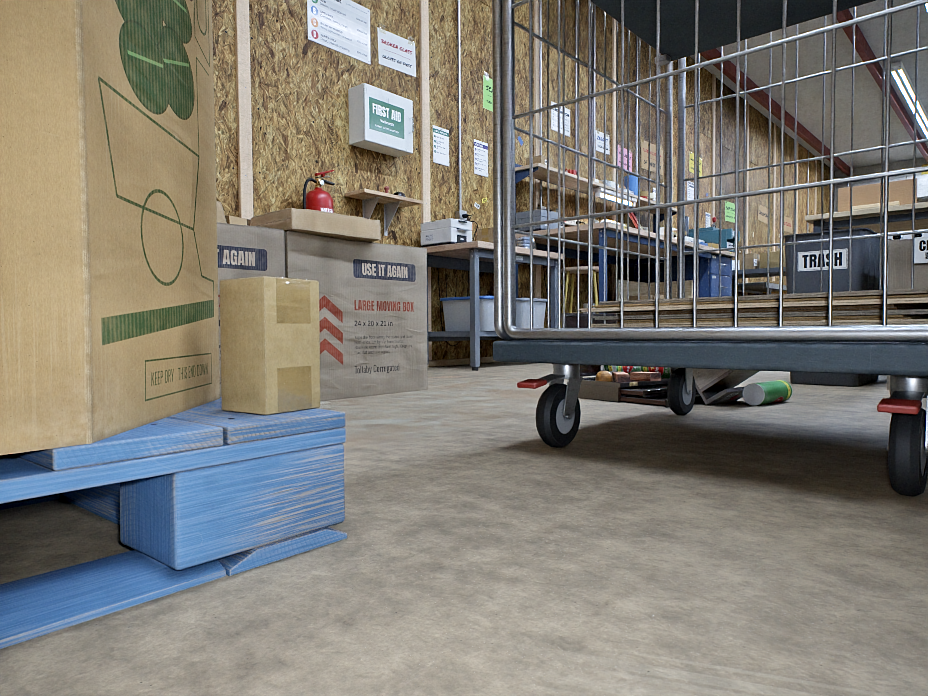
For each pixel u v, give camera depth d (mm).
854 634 491
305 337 729
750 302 1194
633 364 1035
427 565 634
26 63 490
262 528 638
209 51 838
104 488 889
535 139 4861
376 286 2279
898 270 2315
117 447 536
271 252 1960
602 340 1081
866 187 2983
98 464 528
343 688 419
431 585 585
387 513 814
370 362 2264
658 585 582
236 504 617
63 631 506
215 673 440
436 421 1623
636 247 5066
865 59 6949
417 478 1003
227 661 455
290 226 1990
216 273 853
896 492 906
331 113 3447
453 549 679
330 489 701
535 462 1117
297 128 3287
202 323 795
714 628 499
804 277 2570
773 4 1444
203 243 800
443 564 636
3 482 477
